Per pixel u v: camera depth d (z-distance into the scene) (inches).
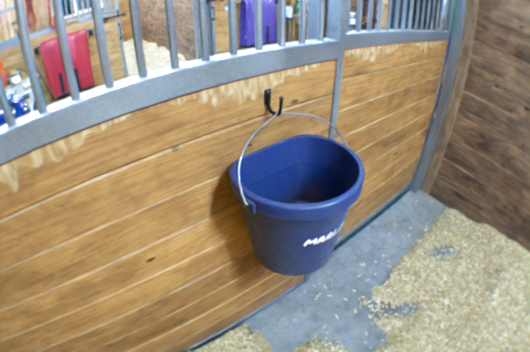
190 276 38.26
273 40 185.32
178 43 197.40
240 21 172.88
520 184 55.98
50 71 115.46
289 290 60.45
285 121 34.39
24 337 25.00
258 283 50.86
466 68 59.91
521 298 45.18
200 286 40.73
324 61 33.33
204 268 39.18
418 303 55.41
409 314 53.80
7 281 21.28
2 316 21.92
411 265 62.99
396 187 79.30
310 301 59.31
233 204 36.19
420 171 81.72
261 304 56.57
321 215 25.97
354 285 61.78
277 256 31.91
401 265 64.08
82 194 23.46
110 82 20.95
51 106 19.25
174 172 28.63
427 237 70.46
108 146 23.13
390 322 52.33
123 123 23.02
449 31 57.28
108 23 128.81
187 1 164.21
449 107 68.89
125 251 29.51
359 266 65.96
